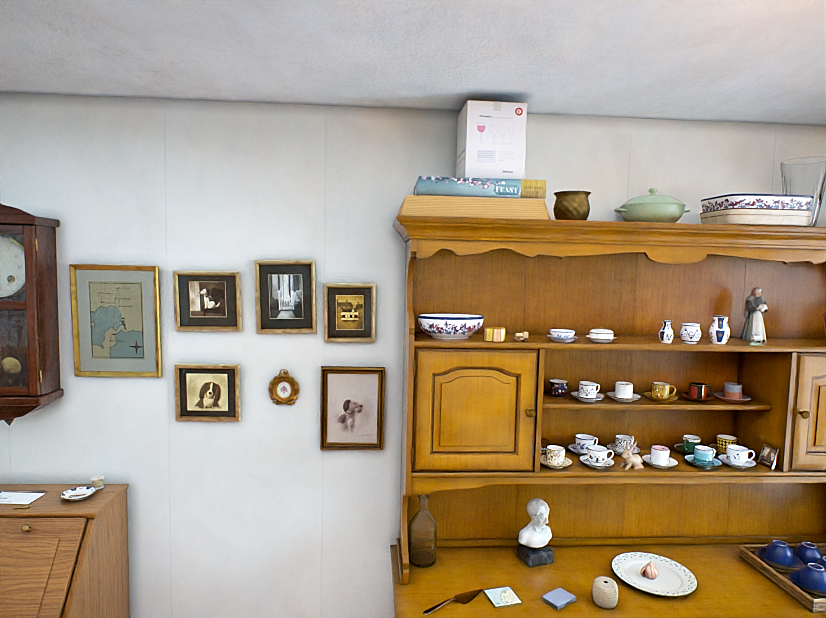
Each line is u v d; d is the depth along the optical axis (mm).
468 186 1699
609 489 2108
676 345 1805
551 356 2049
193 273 1932
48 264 1877
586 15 1217
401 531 1955
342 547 2081
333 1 1179
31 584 1627
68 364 1960
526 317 2031
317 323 2005
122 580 1959
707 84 1642
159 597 2052
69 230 1922
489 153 1768
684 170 2046
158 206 1935
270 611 2084
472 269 2003
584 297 2039
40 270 1832
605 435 2089
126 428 1992
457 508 2075
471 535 2087
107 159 1911
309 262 1954
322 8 1212
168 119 1913
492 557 2006
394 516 2084
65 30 1357
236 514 2044
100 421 1984
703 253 1784
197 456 2017
